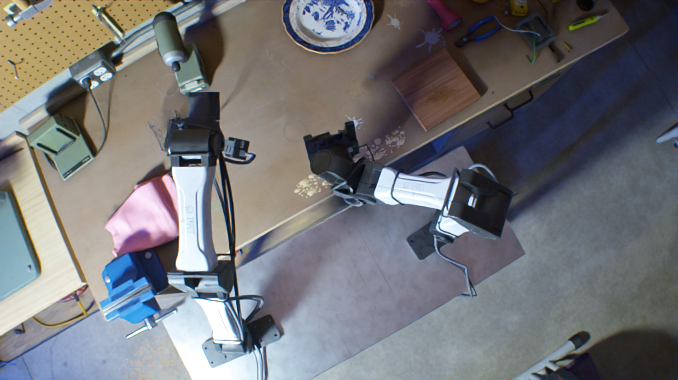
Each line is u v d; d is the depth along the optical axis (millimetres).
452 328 2101
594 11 1375
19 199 1322
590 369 1990
